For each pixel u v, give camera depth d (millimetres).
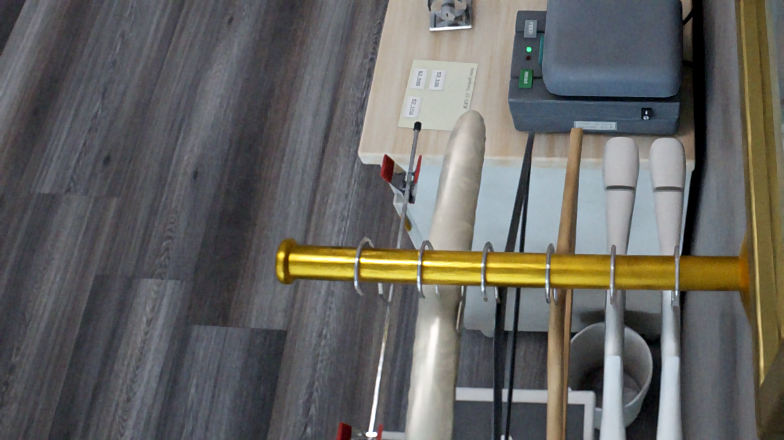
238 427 1729
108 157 2060
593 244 1392
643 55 1059
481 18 1262
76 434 1702
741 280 658
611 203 855
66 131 2095
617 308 735
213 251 1939
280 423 1737
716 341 966
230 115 2134
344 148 2092
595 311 1649
